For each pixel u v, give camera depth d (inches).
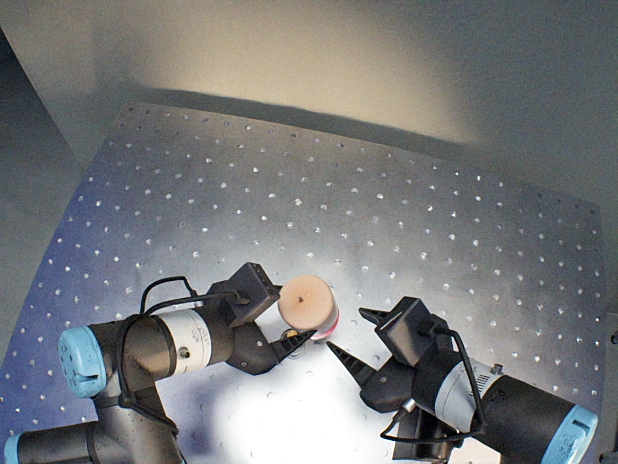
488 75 32.10
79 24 36.72
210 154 35.56
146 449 12.02
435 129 39.76
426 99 36.73
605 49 25.09
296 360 27.76
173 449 12.83
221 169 34.83
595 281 29.87
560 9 24.06
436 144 41.57
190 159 35.36
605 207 41.07
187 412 25.99
